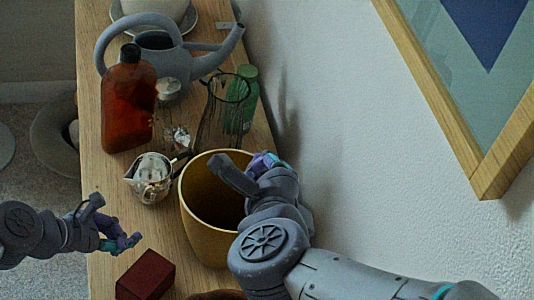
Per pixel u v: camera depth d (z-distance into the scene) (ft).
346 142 3.014
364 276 1.331
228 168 1.735
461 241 2.122
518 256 1.831
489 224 1.966
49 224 2.323
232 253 1.532
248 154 3.098
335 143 3.142
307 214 1.861
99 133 3.707
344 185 3.060
